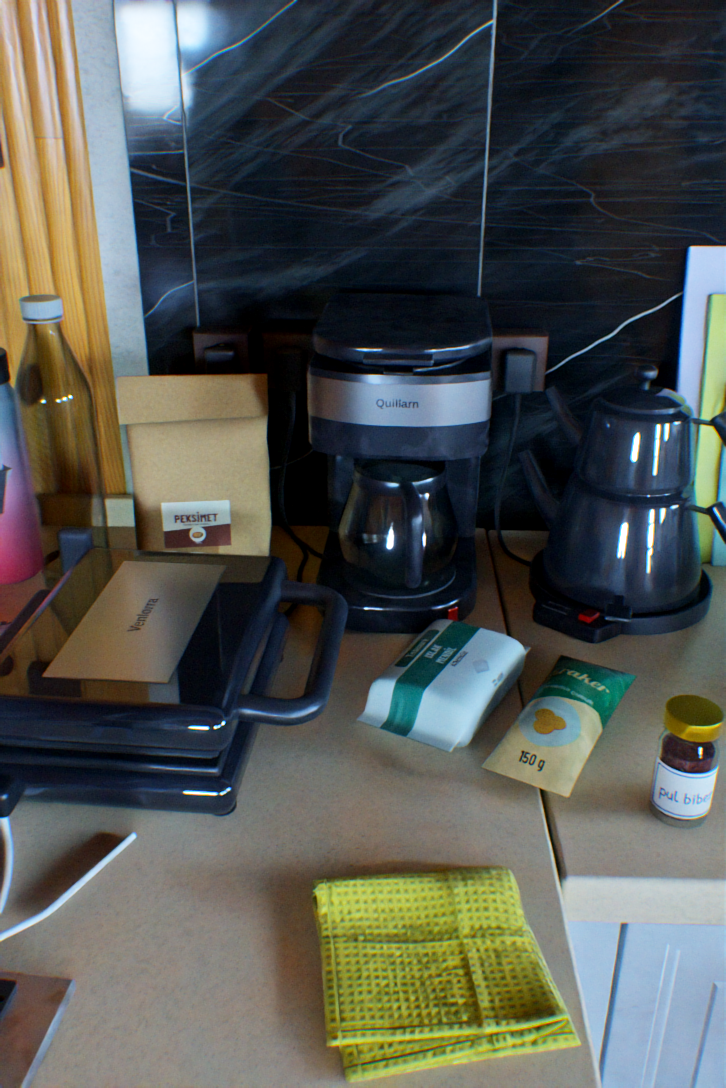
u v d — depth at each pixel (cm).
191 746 71.9
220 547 110.5
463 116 104.9
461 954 64.1
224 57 103.1
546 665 96.7
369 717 84.9
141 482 108.1
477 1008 60.1
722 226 109.1
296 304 114.2
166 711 71.6
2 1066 56.4
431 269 112.0
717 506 98.8
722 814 77.2
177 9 101.3
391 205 109.1
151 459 107.4
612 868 71.8
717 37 101.1
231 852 73.2
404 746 84.8
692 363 112.2
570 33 101.3
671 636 101.8
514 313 114.0
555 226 109.6
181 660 77.4
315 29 101.7
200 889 69.9
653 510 99.1
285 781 80.6
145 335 116.5
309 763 82.7
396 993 61.2
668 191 107.7
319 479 123.8
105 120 106.9
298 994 61.9
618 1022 80.6
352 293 108.2
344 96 104.4
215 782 73.9
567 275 111.9
